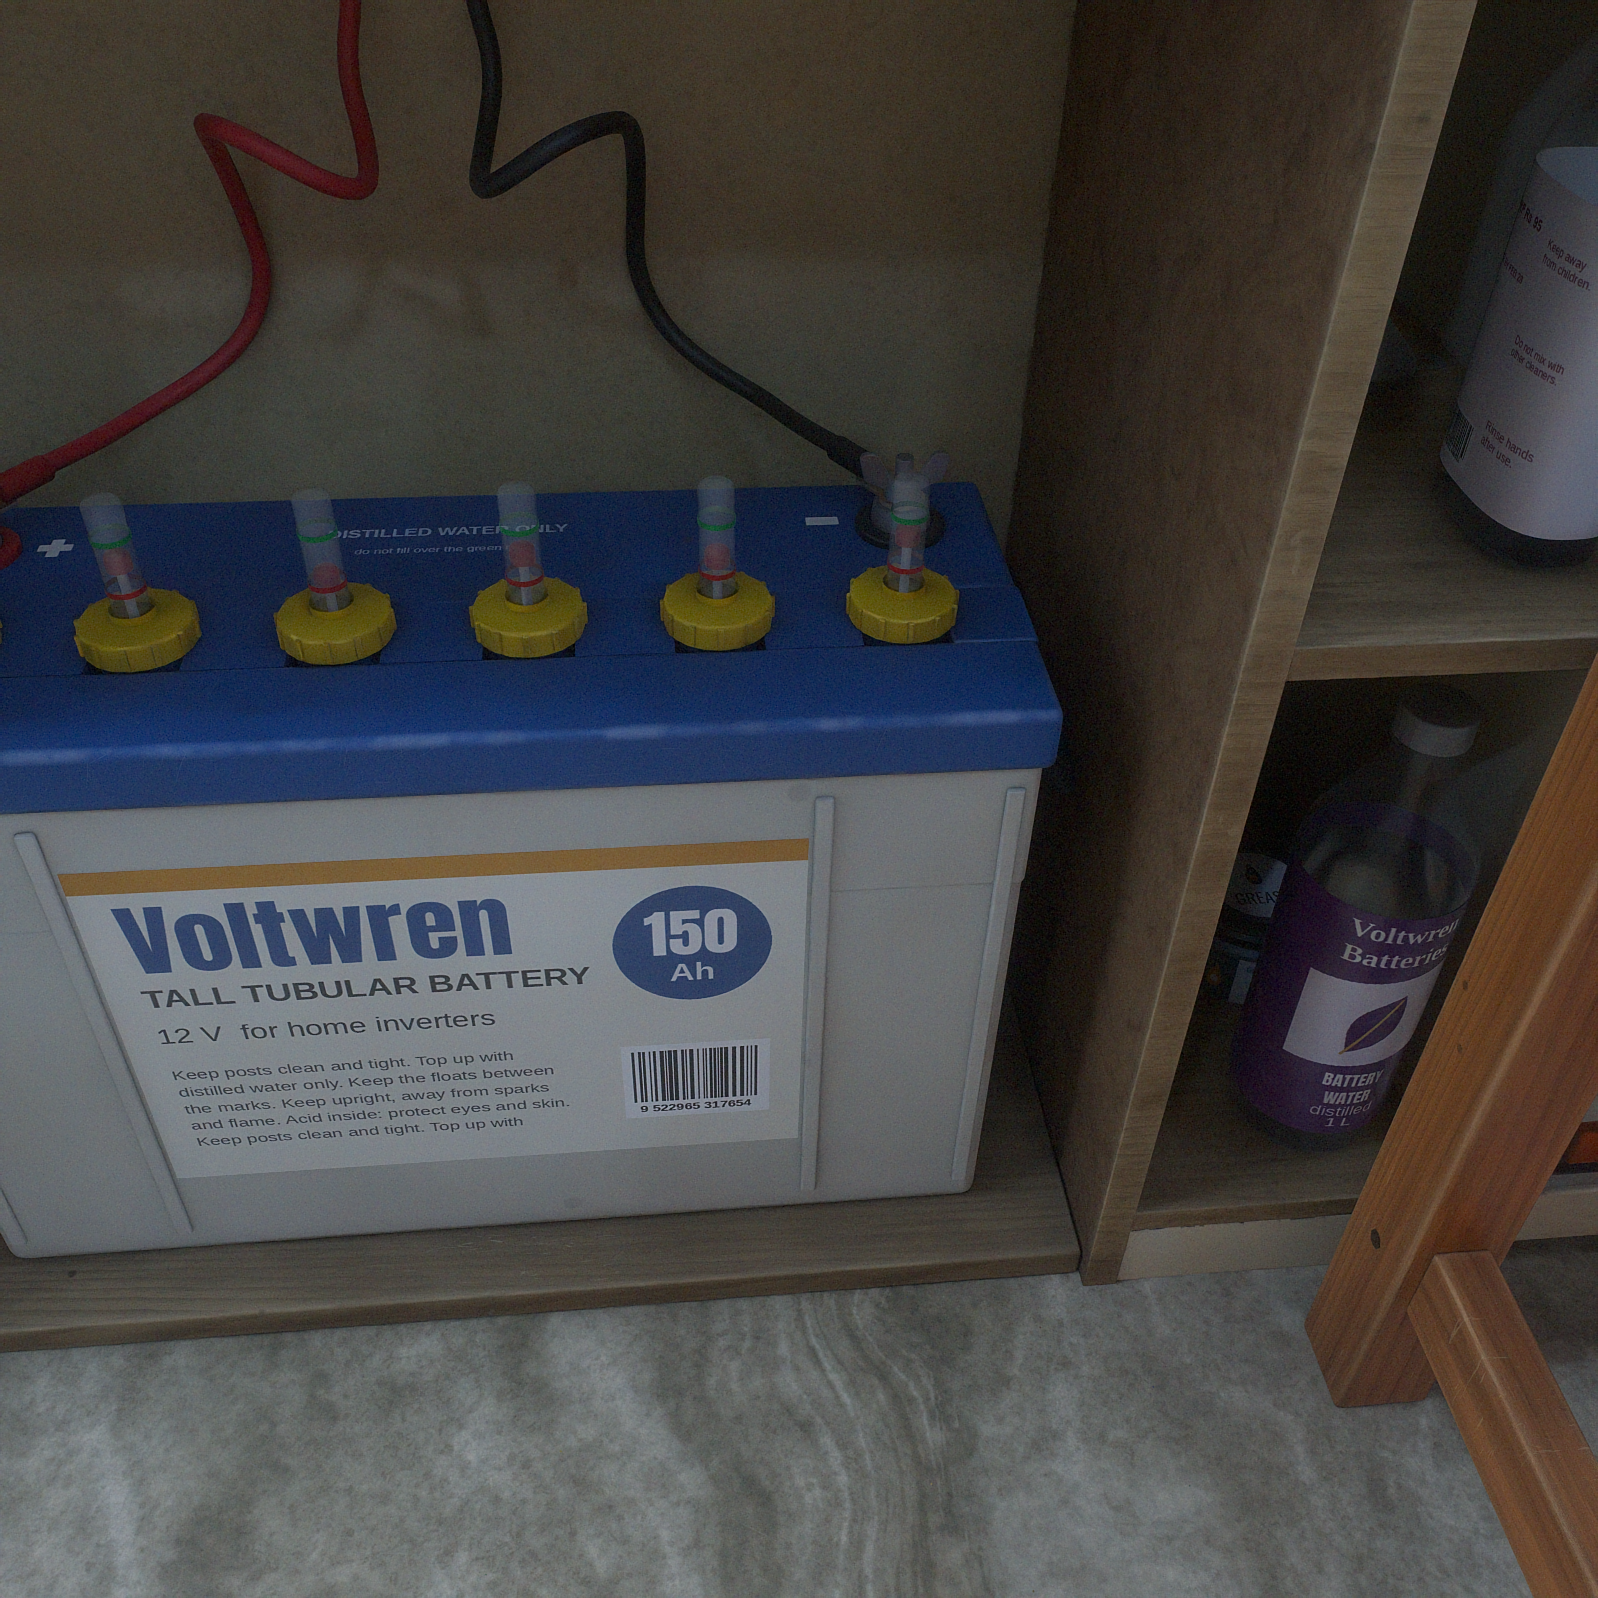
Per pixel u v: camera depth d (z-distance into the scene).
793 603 0.657
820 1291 0.793
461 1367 0.756
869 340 0.802
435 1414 0.737
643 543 0.691
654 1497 0.709
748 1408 0.743
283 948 0.647
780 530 0.703
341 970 0.659
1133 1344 0.774
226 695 0.597
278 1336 0.766
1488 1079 0.594
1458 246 0.726
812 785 0.618
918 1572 0.686
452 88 0.703
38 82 0.684
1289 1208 0.773
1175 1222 0.771
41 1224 0.751
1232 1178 0.780
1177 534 0.603
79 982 0.644
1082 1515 0.708
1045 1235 0.798
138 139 0.704
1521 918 0.566
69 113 0.694
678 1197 0.788
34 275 0.738
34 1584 0.673
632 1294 0.776
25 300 0.746
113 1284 0.764
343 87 0.666
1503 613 0.562
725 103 0.719
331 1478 0.712
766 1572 0.685
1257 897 0.854
